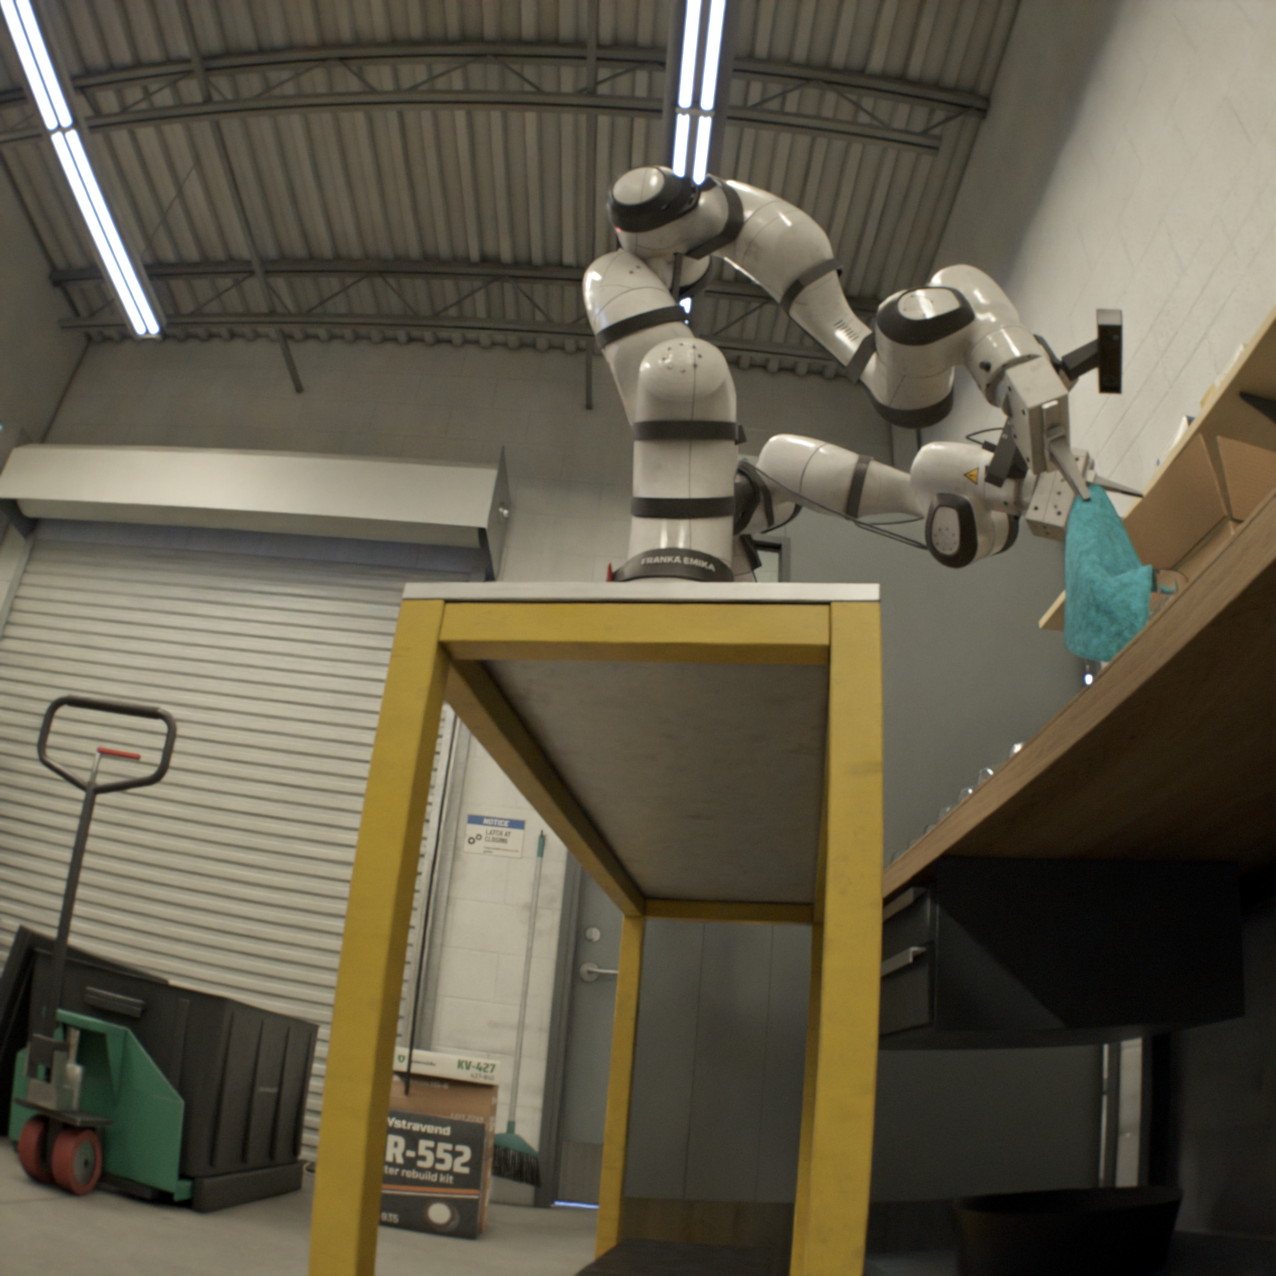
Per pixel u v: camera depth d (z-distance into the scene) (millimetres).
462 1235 2468
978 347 1056
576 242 4490
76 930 3658
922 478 1419
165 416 4889
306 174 4063
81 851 2044
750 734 1037
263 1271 1609
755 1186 1863
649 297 1185
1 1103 2136
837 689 737
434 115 3803
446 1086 2793
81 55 3328
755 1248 1393
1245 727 931
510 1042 3688
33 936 2273
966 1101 1985
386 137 3924
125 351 5087
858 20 3265
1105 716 829
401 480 4243
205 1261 1561
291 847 3912
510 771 1090
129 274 3502
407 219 4334
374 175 4086
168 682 4186
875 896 665
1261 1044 1464
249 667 4257
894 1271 1402
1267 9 1483
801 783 1169
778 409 5081
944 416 1164
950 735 2362
